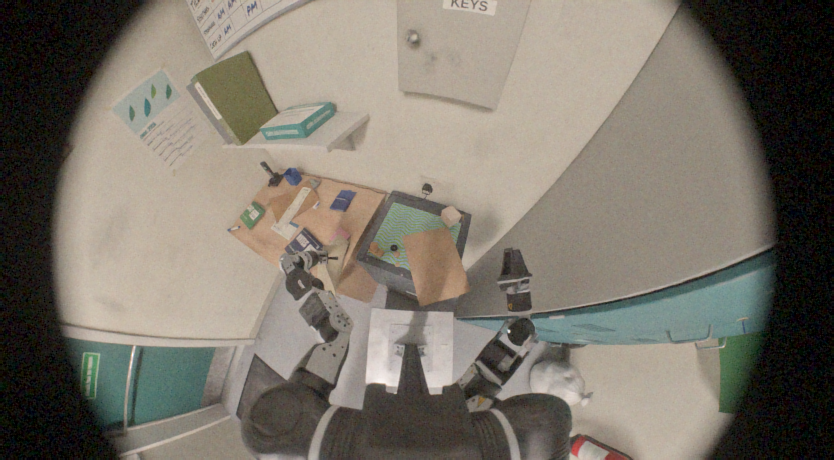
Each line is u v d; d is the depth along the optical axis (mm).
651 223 117
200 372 562
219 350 781
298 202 784
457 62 231
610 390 479
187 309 470
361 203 796
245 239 691
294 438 78
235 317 842
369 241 673
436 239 679
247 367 912
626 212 169
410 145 549
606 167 220
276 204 751
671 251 81
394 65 309
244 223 717
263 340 1050
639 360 395
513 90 277
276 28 191
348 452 82
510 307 313
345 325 306
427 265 629
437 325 794
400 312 819
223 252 706
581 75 166
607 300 178
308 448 76
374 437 86
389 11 181
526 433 91
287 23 186
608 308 174
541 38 148
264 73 335
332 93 417
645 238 127
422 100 387
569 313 263
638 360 401
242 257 862
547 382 797
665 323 111
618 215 187
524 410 115
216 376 703
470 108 364
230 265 773
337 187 845
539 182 470
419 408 139
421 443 82
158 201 270
